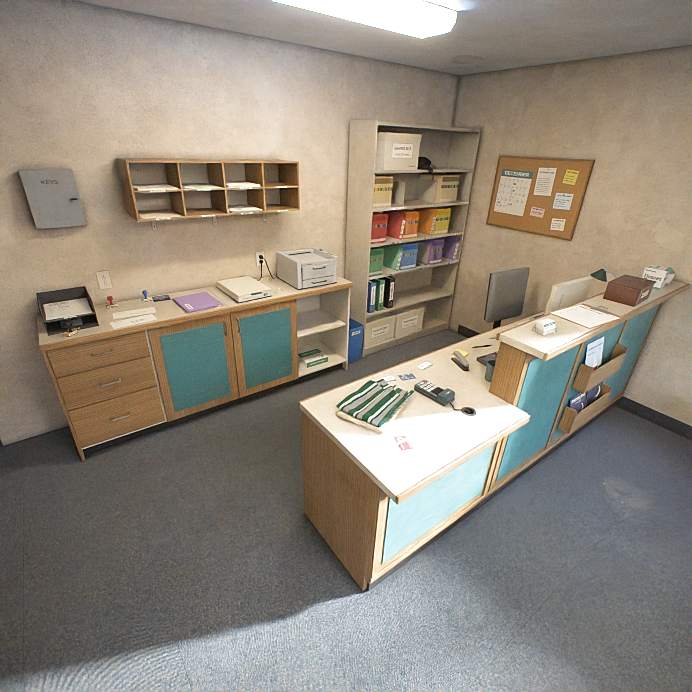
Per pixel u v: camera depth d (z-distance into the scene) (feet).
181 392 8.747
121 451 8.408
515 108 10.781
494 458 6.654
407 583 6.075
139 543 6.523
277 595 5.849
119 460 8.173
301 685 4.892
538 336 5.971
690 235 8.486
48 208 7.187
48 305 7.689
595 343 7.407
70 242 7.770
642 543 6.843
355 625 5.521
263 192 8.689
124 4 6.599
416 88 11.144
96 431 7.966
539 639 5.443
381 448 5.240
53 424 8.883
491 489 7.154
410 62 10.272
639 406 10.113
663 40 7.510
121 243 8.297
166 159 7.671
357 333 11.766
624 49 8.249
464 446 5.330
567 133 9.907
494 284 10.306
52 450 8.368
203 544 6.544
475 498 6.914
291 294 9.485
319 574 6.155
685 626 5.661
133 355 7.817
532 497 7.666
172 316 8.074
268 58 8.597
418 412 5.978
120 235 8.229
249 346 9.337
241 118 8.740
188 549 6.456
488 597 5.928
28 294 7.694
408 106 11.218
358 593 5.915
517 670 5.111
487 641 5.399
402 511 5.418
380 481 4.738
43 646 5.175
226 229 9.494
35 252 7.507
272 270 10.664
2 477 7.672
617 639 5.478
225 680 4.912
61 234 7.636
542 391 6.804
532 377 6.305
